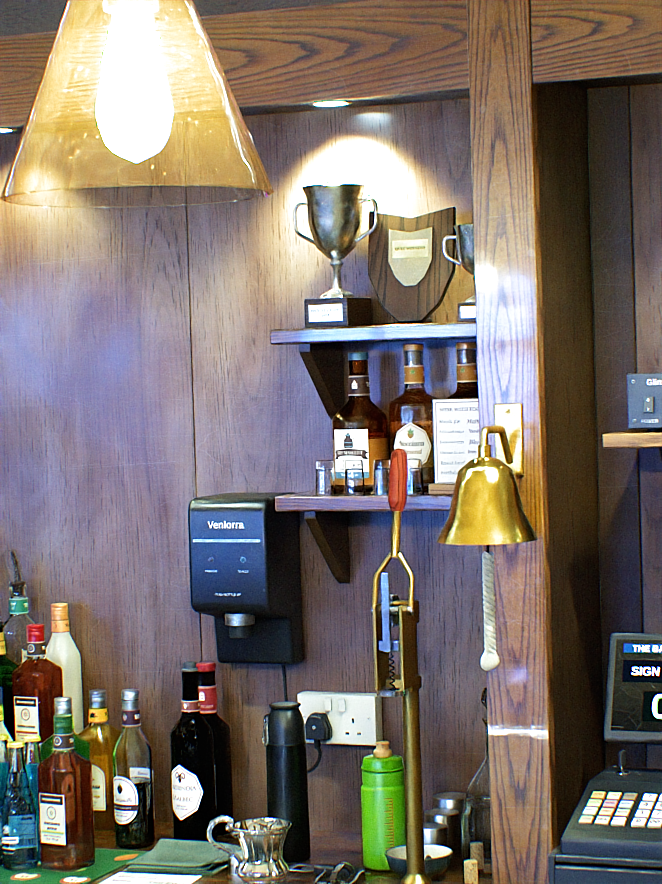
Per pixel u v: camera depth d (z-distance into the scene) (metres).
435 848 3.490
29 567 4.028
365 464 3.638
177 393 3.896
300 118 3.780
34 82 3.615
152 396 3.915
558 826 3.376
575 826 3.142
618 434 3.284
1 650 3.914
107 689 3.978
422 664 3.743
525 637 3.333
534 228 3.298
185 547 3.904
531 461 3.316
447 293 3.694
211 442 3.875
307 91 3.431
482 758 3.710
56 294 3.979
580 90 3.557
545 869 3.339
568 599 3.447
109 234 3.932
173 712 3.929
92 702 3.864
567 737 3.430
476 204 3.330
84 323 3.960
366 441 3.637
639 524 3.586
